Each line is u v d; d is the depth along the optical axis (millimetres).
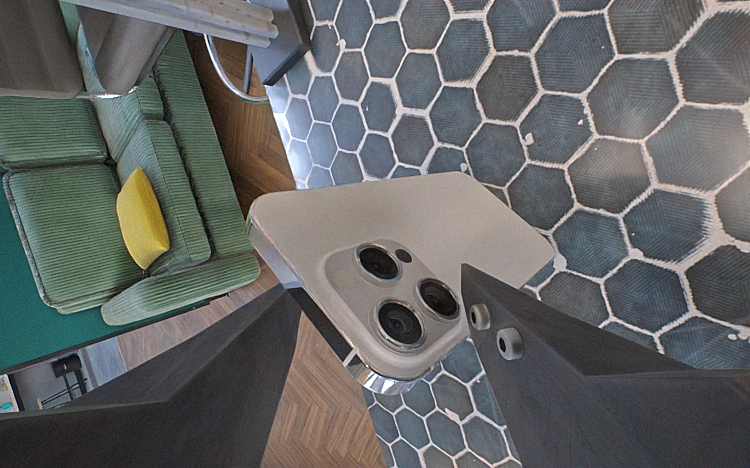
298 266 95
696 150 148
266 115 1530
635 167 162
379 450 1534
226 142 1774
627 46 155
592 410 51
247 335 75
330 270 96
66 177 1468
